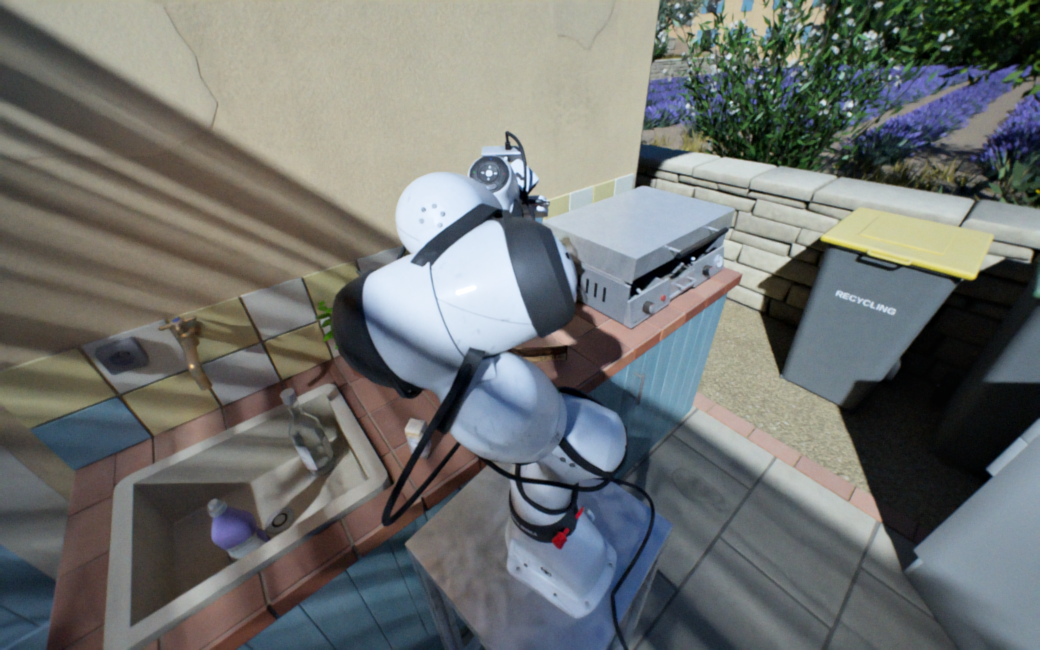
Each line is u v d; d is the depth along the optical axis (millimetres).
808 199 2410
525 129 1395
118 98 749
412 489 881
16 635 1205
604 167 1759
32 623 1221
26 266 763
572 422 544
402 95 1081
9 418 836
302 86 928
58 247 780
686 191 3020
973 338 2080
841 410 2138
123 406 950
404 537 903
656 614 1391
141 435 1000
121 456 974
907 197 2215
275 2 839
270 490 1069
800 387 2288
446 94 1159
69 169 748
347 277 1182
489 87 1239
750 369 2424
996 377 1602
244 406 1104
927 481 1784
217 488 1034
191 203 885
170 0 743
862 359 1956
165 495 956
